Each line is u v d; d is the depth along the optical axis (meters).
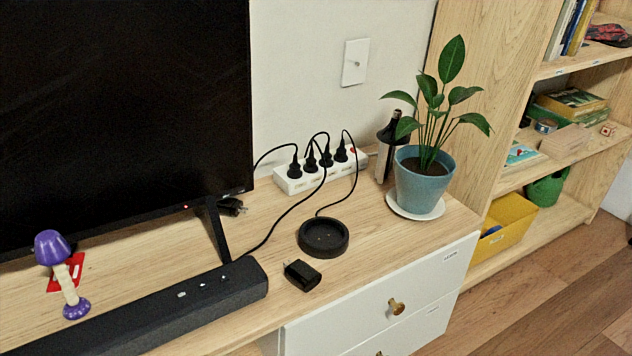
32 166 0.619
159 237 0.865
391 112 1.257
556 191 1.694
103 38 0.583
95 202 0.698
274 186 1.031
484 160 1.123
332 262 0.836
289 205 0.974
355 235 0.904
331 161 1.047
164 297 0.676
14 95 0.563
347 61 1.057
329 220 0.903
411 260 0.874
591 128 1.529
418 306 0.997
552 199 1.713
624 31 1.225
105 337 0.613
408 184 0.905
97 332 0.619
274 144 1.077
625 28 1.366
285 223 0.922
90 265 0.794
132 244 0.845
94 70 0.597
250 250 0.842
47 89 0.579
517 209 1.554
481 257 1.422
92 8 0.559
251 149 0.808
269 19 0.901
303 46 0.979
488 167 1.119
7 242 0.656
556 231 1.615
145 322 0.637
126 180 0.707
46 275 0.769
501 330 1.324
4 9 0.512
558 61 1.053
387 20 1.075
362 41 1.051
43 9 0.532
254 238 0.879
